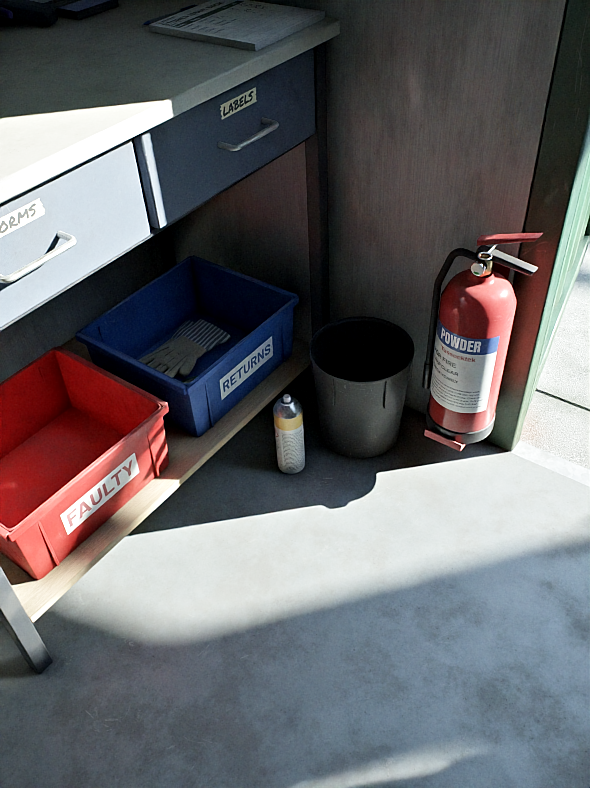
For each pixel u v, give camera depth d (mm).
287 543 1575
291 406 1594
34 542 1290
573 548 1528
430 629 1407
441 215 1470
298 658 1377
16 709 1332
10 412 1559
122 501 1463
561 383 1913
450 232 1481
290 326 1737
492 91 1260
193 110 1147
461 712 1286
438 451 1752
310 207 1574
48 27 1379
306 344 1836
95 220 1070
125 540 1604
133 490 1479
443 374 1492
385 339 1734
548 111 1220
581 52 1137
